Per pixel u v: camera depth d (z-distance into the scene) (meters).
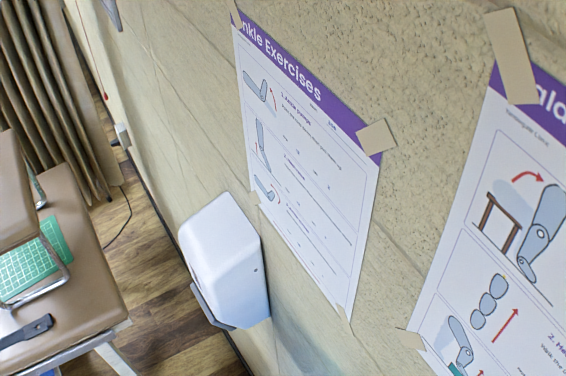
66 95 1.582
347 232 0.406
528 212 0.205
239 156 0.606
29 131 1.589
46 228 1.451
